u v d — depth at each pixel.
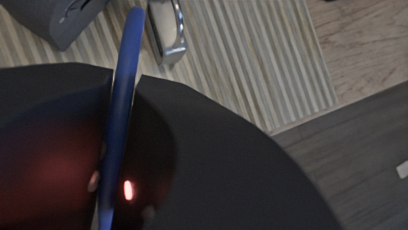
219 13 0.362
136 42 0.099
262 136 0.060
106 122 0.097
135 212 0.073
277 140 1.200
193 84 0.349
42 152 0.054
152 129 0.062
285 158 0.052
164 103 0.064
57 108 0.054
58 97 0.054
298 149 1.225
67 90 0.057
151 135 0.063
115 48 0.327
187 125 0.055
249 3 0.374
